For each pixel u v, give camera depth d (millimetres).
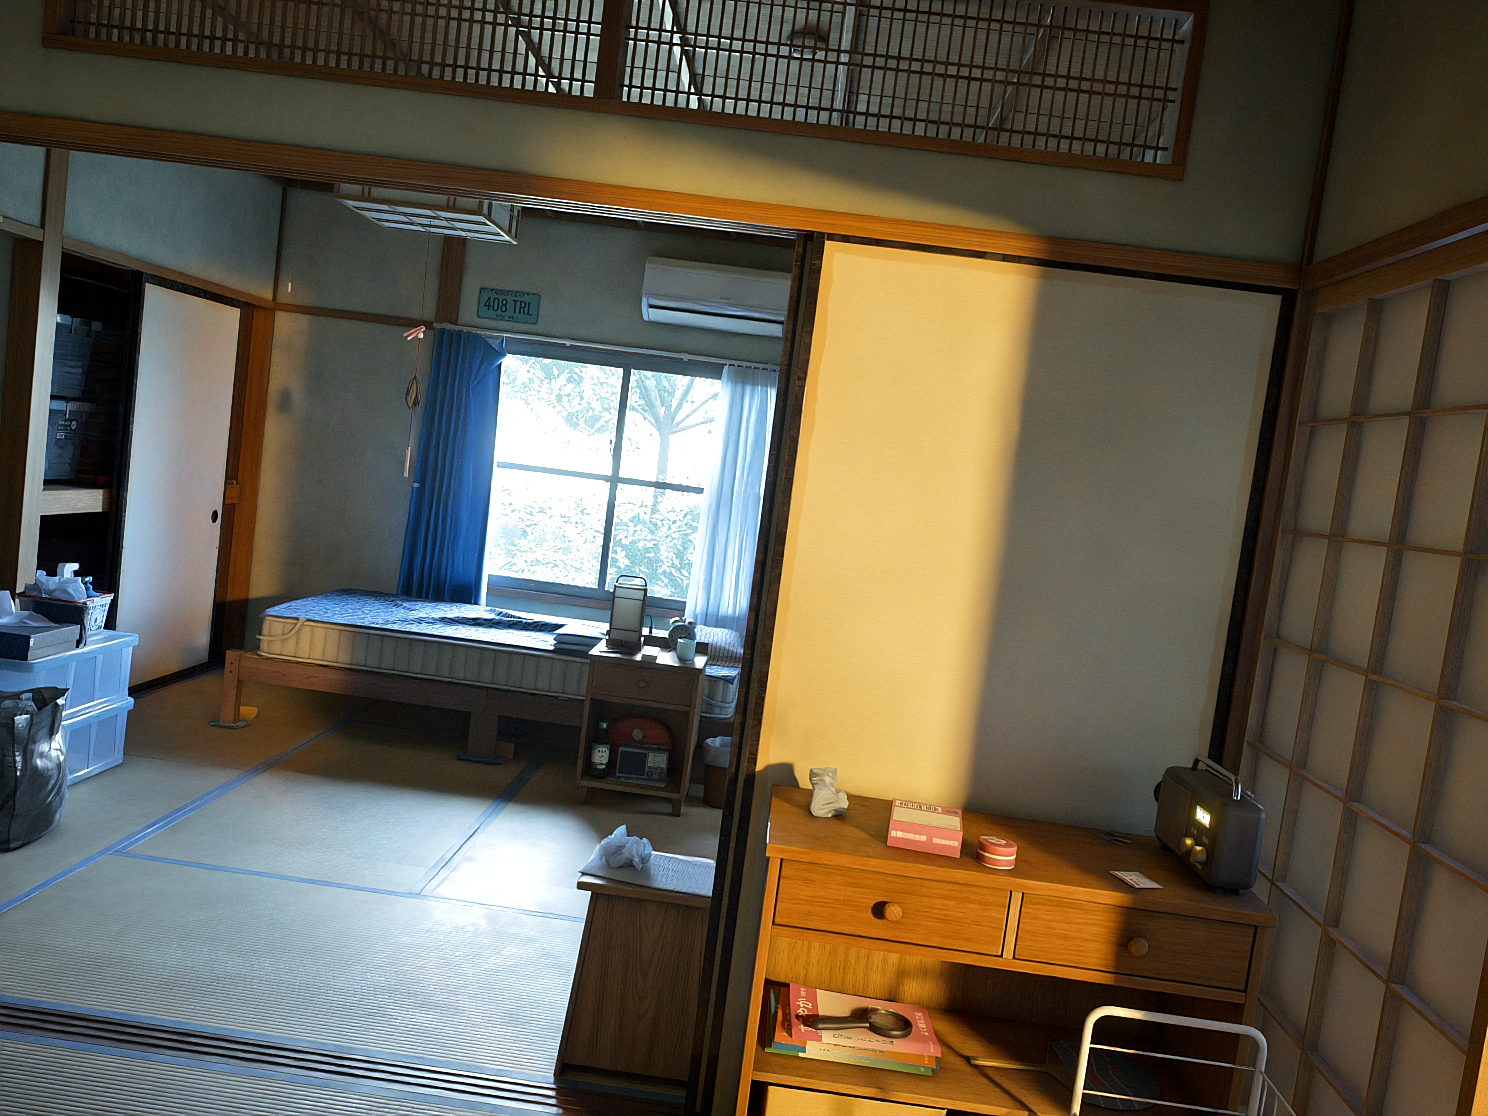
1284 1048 2140
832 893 2118
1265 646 2412
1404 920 1774
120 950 3080
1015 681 2492
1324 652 2187
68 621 4219
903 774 2518
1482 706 1680
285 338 6500
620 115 2445
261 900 3497
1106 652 2478
